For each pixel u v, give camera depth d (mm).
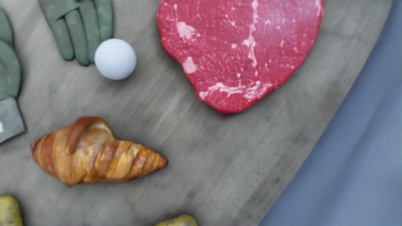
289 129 245
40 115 232
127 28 237
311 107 246
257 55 225
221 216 240
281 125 244
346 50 249
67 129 199
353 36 250
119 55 197
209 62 224
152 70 238
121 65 201
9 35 224
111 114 236
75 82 234
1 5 230
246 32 224
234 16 225
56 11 224
